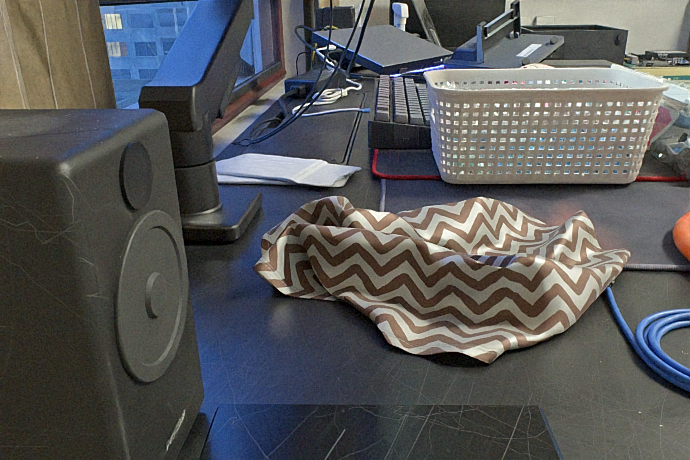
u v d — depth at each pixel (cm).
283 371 32.0
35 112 23.2
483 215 45.0
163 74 49.3
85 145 18.3
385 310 35.9
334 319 37.0
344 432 26.3
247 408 27.9
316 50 131.3
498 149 57.5
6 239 17.3
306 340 34.8
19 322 18.4
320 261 40.4
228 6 57.7
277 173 63.1
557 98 54.8
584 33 230.6
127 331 20.0
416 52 143.9
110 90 52.3
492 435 26.0
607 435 27.0
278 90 198.4
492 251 44.7
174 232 24.2
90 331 18.5
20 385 19.4
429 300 38.2
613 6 283.3
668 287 40.1
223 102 54.9
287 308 38.4
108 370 19.3
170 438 24.4
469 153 57.8
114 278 19.4
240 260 45.4
